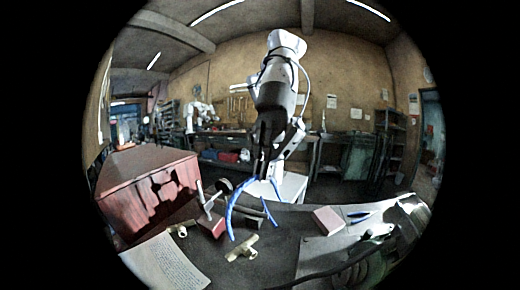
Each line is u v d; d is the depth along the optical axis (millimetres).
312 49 1663
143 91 3510
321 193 1448
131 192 138
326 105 1887
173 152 429
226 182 284
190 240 180
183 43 1665
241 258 163
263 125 194
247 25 1587
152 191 219
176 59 2304
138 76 1698
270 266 144
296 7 916
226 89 2436
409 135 846
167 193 280
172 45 1524
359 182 1537
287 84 166
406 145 950
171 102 3134
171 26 745
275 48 176
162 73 2725
